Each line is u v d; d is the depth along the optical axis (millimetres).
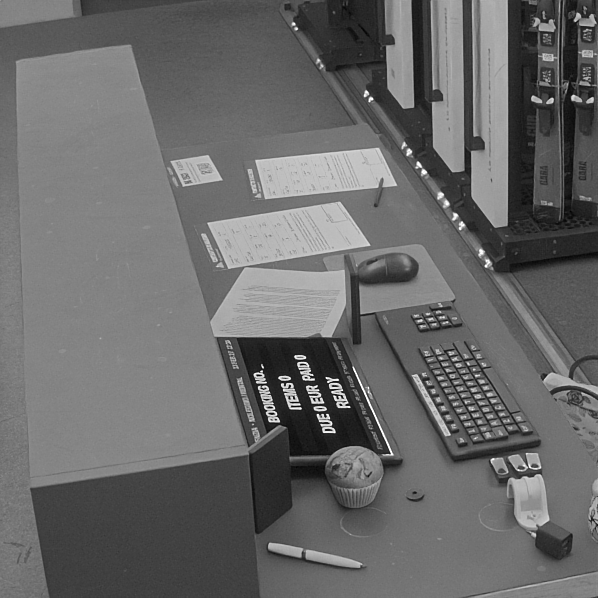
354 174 2914
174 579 1648
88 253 2076
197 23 7127
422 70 5544
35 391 1740
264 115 5869
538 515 1857
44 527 1584
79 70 2845
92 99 2679
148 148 2430
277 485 1882
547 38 4260
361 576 1787
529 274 4472
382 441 2018
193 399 1701
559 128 4396
